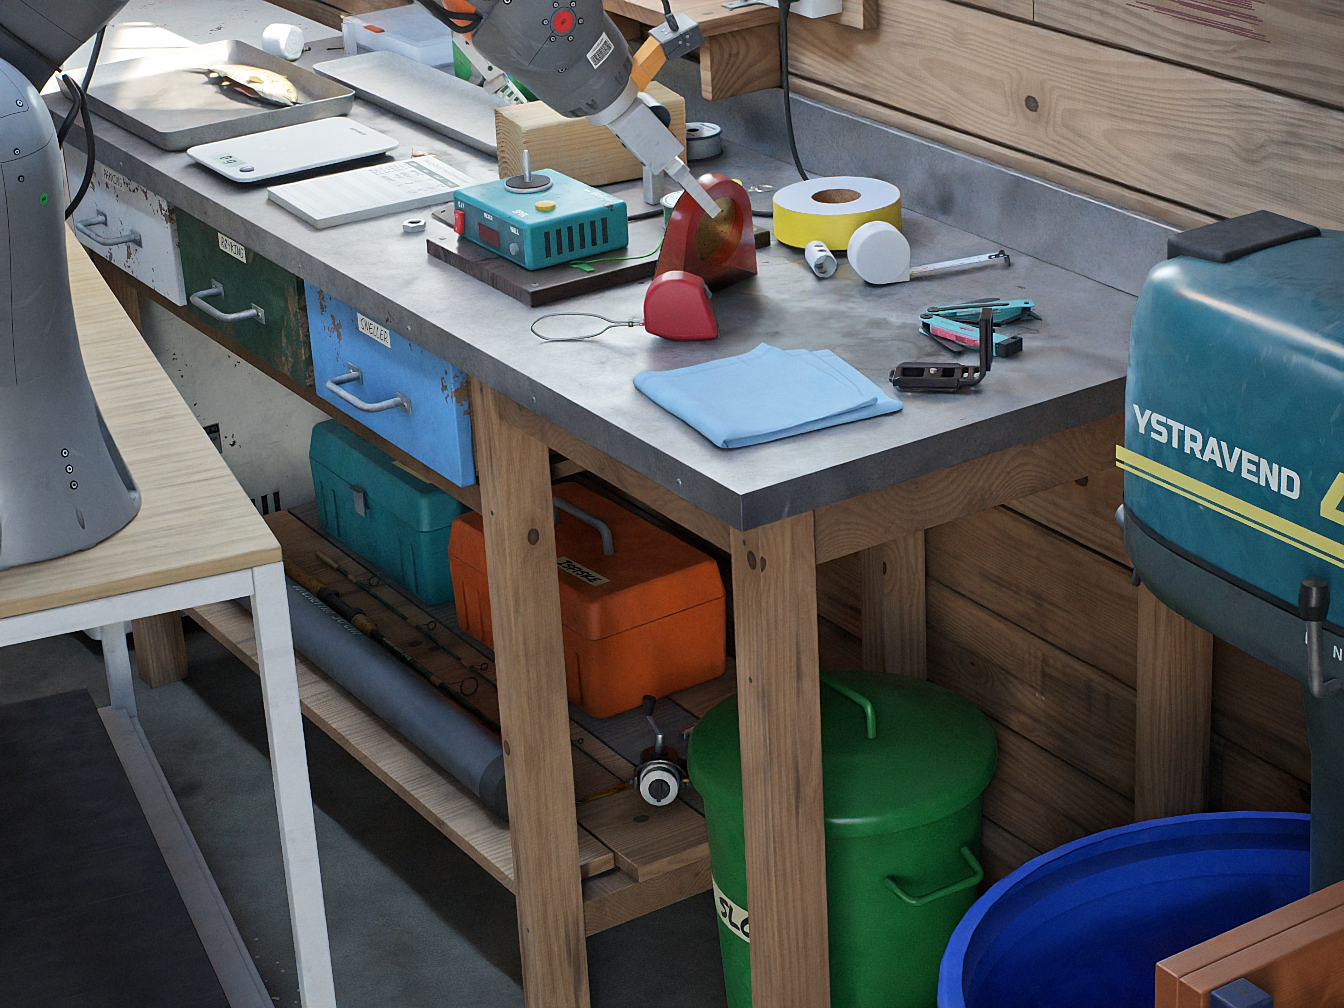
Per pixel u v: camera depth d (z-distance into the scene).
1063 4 2.810
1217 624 2.050
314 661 3.609
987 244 2.977
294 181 3.323
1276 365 1.926
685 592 3.487
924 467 2.506
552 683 2.994
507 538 2.901
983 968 2.434
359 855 3.598
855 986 2.917
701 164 3.299
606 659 3.443
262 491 4.211
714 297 2.867
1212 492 1.988
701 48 3.215
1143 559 2.117
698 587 3.496
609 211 2.944
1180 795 2.870
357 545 3.960
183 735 3.925
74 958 2.945
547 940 3.105
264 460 4.196
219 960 3.112
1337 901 1.873
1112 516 2.961
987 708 3.258
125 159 3.486
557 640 2.979
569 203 2.954
